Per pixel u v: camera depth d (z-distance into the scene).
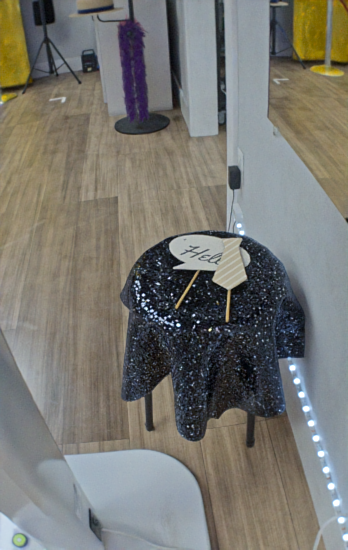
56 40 3.688
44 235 1.853
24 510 0.583
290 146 0.929
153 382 1.022
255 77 1.090
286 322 0.973
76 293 1.576
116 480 1.011
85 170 2.267
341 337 0.792
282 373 1.189
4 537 0.892
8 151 2.565
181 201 1.979
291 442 1.110
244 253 0.982
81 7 2.043
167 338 0.856
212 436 1.142
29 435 0.547
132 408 1.219
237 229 1.573
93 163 2.321
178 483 0.999
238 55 1.215
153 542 0.891
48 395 1.260
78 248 1.769
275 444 1.110
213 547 0.917
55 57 3.803
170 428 1.167
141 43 2.236
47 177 2.246
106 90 2.715
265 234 1.256
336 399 0.840
